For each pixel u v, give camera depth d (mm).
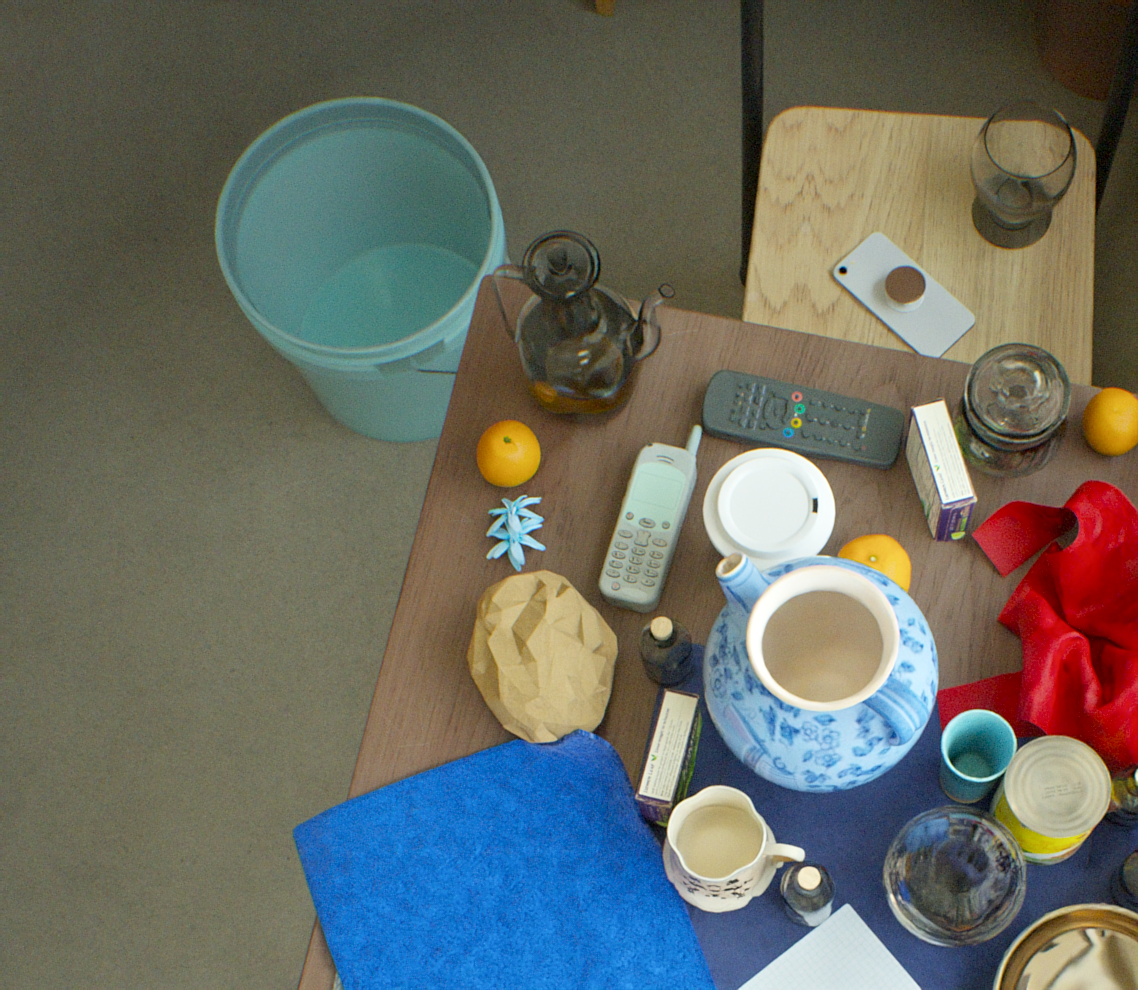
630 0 2388
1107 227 2324
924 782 1417
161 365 2287
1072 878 1402
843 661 1390
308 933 2145
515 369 1488
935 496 1400
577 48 2374
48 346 2292
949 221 1826
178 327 2297
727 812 1395
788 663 1390
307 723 2195
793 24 2381
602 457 1472
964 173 1837
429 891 1394
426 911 1391
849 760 1252
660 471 1445
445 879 1396
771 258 1818
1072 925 1365
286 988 2132
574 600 1379
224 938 2144
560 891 1393
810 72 2367
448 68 2368
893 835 1408
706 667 1276
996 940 1392
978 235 1823
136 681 2205
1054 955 1370
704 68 2369
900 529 1460
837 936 1392
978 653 1440
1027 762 1316
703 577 1452
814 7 2386
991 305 1808
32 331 2296
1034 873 1402
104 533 2243
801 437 1455
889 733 1250
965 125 1847
